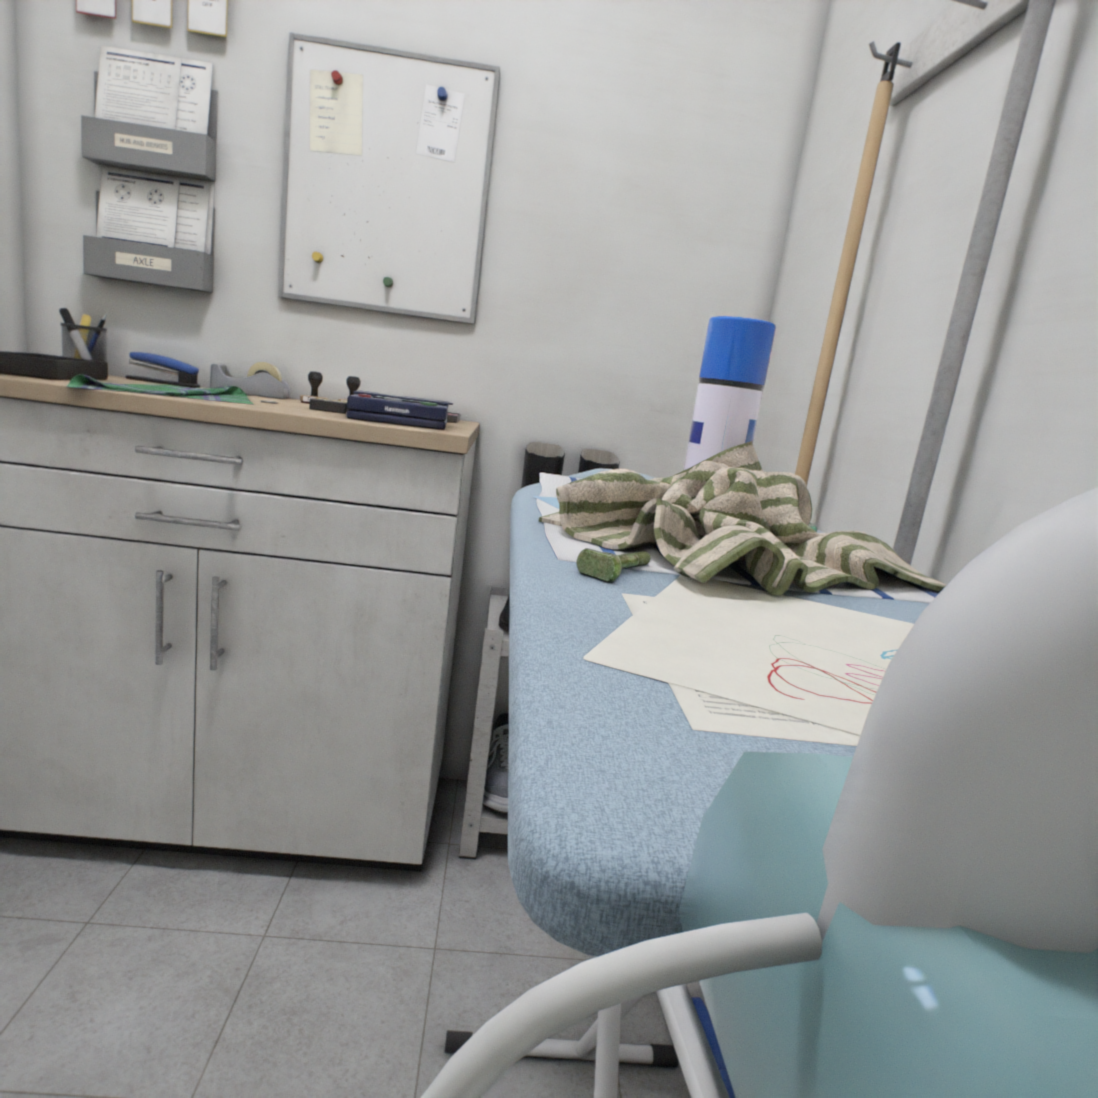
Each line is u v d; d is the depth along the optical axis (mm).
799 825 123
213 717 1314
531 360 1599
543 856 193
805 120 1509
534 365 1602
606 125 1495
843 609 472
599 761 236
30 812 1342
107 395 1160
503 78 1467
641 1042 1150
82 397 1160
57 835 1419
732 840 147
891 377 1058
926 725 96
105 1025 1061
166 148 1422
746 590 488
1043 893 88
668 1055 1106
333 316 1559
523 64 1462
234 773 1342
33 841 1416
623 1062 1112
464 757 1818
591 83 1476
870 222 1178
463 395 1610
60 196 1481
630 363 1610
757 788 140
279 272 1518
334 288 1533
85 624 1263
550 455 1637
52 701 1293
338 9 1426
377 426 1191
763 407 1574
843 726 287
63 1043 1027
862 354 1154
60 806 1342
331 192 1489
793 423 1400
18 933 1200
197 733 1320
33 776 1325
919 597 532
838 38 1396
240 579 1256
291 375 1584
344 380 1591
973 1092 77
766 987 122
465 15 1438
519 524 625
